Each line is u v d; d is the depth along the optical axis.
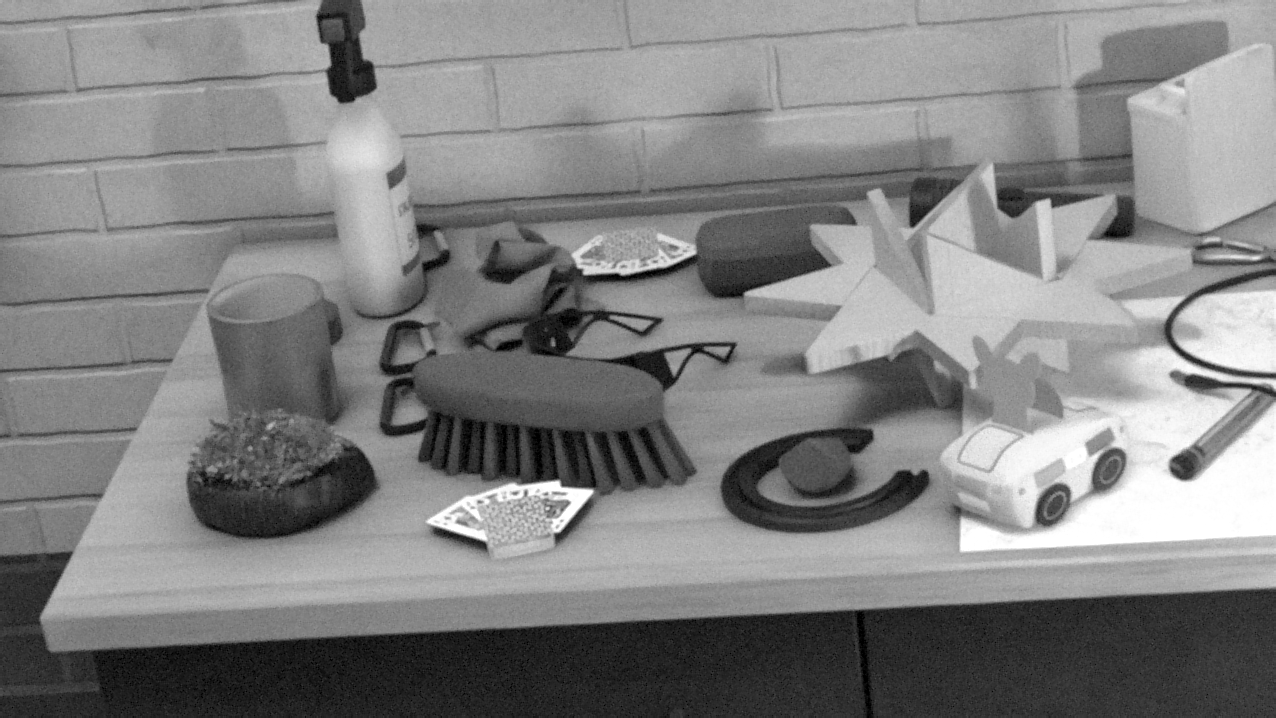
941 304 2.209
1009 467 2.042
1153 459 2.130
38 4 2.599
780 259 2.427
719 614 2.071
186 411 2.380
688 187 2.610
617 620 2.080
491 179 2.625
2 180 2.669
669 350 2.282
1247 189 2.459
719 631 2.099
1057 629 2.073
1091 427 2.079
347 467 2.196
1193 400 2.199
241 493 2.169
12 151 2.657
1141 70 2.529
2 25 2.610
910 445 2.194
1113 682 2.086
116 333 2.719
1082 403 2.215
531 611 2.084
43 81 2.628
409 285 2.488
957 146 2.572
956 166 2.579
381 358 2.404
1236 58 2.412
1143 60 2.525
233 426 2.228
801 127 2.578
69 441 2.768
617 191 2.618
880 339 2.187
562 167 2.614
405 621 2.097
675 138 2.593
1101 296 2.197
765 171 2.597
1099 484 2.089
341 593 2.102
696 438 2.241
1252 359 2.244
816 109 2.570
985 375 2.071
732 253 2.427
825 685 2.109
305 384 2.302
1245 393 2.200
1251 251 2.410
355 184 2.440
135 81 2.619
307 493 2.173
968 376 2.129
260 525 2.173
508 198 2.630
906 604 2.054
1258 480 2.087
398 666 2.135
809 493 2.149
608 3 2.550
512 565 2.108
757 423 2.251
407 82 2.596
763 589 2.060
